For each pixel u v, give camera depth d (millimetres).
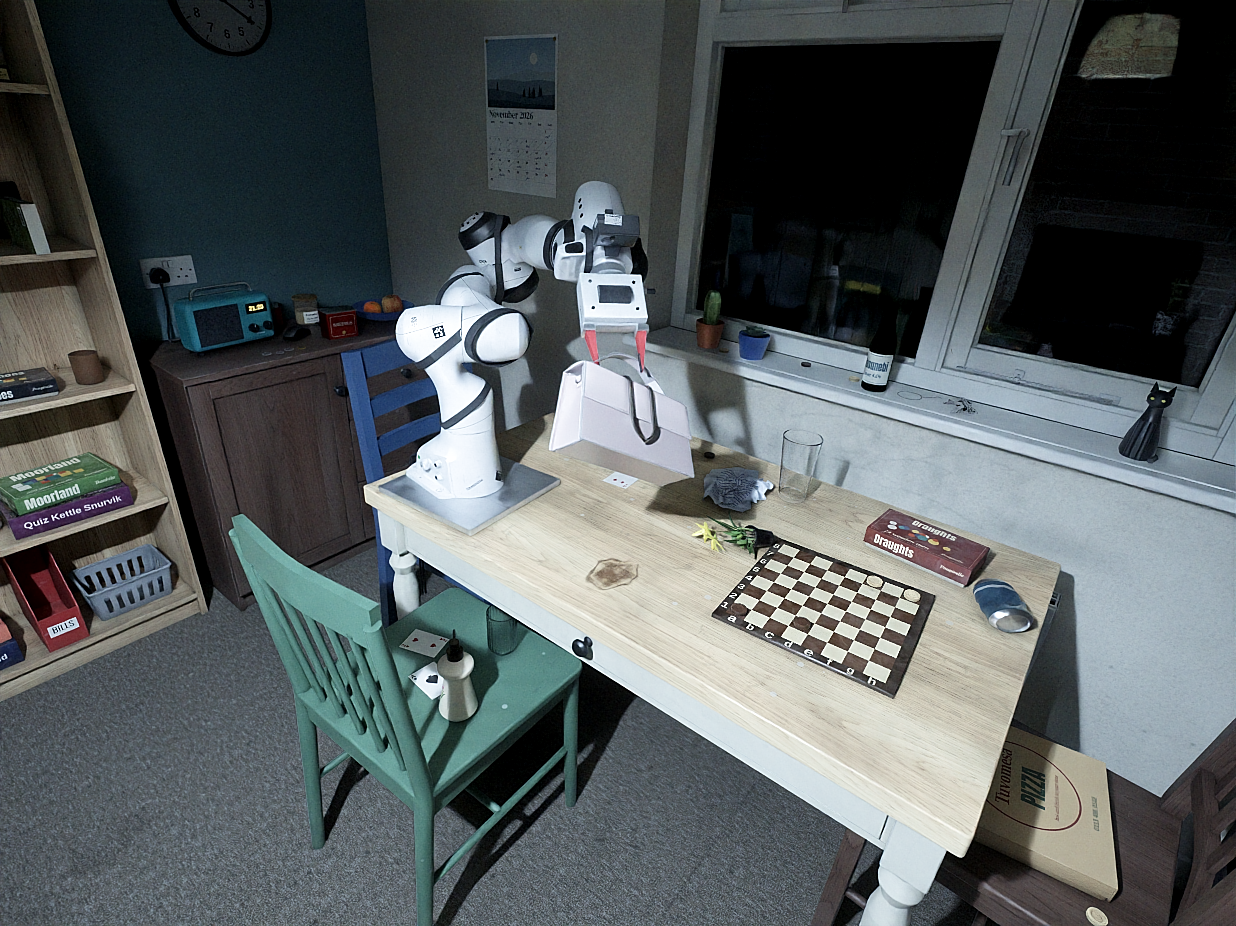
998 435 1420
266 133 2133
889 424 1598
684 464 1046
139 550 2152
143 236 1964
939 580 1250
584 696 1944
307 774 1404
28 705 1810
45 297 1810
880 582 1208
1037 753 1228
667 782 1701
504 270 1508
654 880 1477
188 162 1993
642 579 1203
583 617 1111
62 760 1666
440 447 1391
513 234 1453
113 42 1773
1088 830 1093
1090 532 1406
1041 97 1356
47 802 1565
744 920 1411
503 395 2463
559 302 2136
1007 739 1253
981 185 1451
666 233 1910
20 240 1593
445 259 2415
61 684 1881
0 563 1923
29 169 1703
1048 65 1333
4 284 1736
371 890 1426
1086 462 1331
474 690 1291
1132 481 1293
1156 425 1303
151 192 1945
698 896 1451
